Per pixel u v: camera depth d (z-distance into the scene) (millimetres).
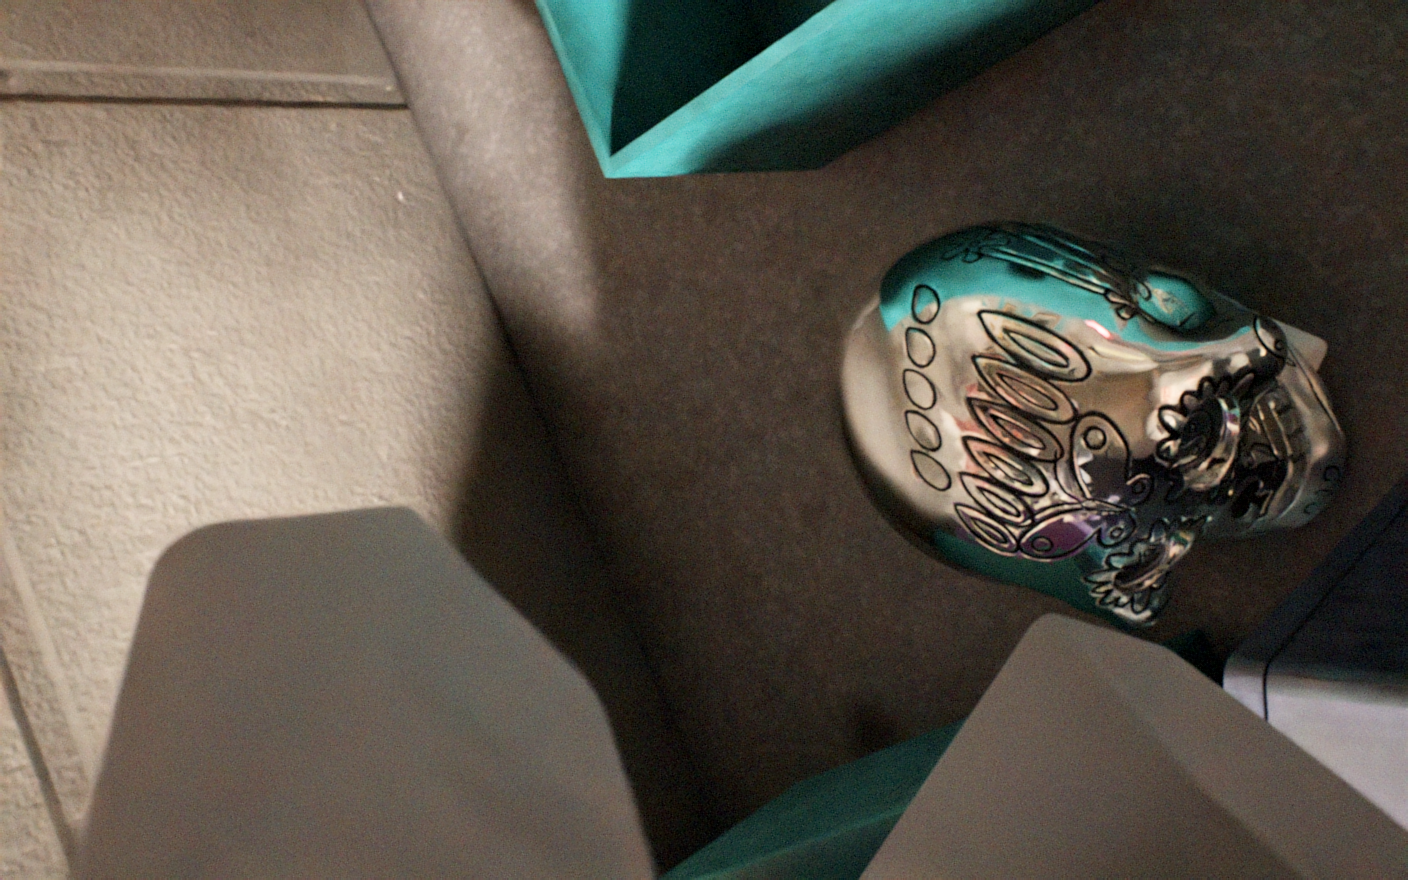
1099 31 262
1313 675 131
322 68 374
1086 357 210
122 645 270
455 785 65
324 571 81
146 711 66
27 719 252
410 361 354
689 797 362
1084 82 266
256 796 60
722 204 326
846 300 309
